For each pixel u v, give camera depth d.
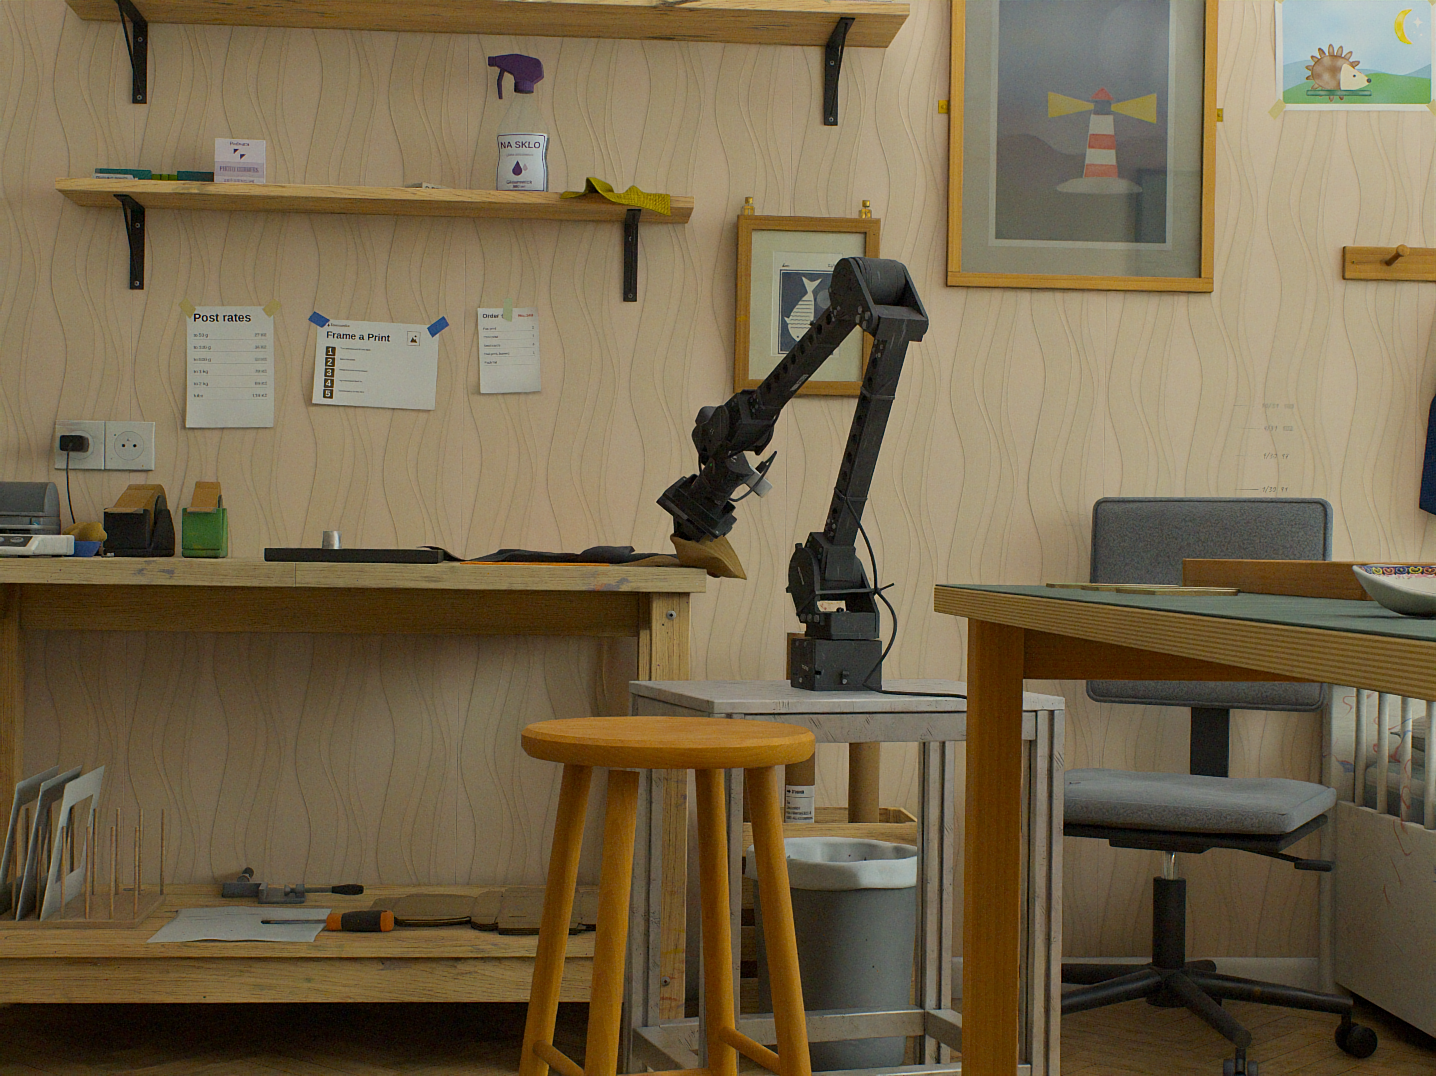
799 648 2.825
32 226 3.674
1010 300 3.802
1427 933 3.383
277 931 3.217
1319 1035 3.534
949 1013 3.014
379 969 3.160
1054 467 3.808
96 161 3.683
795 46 3.774
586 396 3.745
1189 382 3.826
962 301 3.796
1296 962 3.829
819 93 3.777
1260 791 3.346
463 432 3.729
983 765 1.973
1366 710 3.799
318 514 3.710
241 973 3.145
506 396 3.735
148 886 3.628
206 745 3.695
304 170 3.709
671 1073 2.370
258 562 3.096
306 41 3.710
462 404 3.729
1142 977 3.394
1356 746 3.697
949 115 3.781
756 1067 3.252
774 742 2.147
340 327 3.712
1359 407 3.850
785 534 3.771
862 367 3.759
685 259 3.759
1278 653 1.066
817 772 3.775
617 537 3.749
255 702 3.701
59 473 3.677
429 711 3.724
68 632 3.678
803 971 3.215
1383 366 3.853
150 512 3.517
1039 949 2.723
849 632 2.800
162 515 3.541
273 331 3.705
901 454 3.787
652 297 3.754
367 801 3.716
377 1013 3.584
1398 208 3.855
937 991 3.047
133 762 3.686
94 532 3.354
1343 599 1.609
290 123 3.707
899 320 2.695
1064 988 3.793
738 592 3.765
